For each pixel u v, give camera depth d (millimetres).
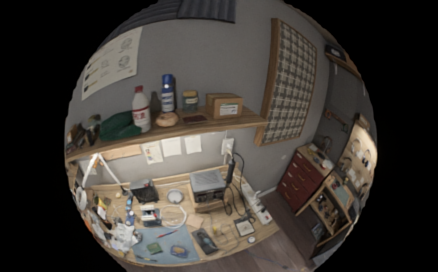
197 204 656
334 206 1010
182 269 742
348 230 297
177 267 751
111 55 263
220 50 507
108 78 335
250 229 599
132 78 418
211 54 507
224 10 316
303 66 649
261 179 1386
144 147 645
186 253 443
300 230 1157
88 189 525
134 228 481
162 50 404
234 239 555
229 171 645
